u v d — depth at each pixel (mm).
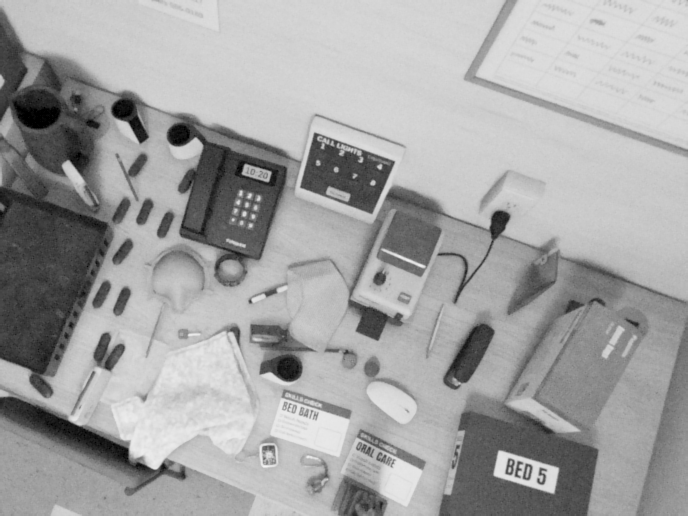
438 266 1236
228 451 1142
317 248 1244
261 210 1211
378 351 1200
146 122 1302
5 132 1253
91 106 1309
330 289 1219
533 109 885
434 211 1276
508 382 1188
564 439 1116
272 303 1220
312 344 1194
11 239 1243
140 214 1247
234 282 1204
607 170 948
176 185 1272
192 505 1857
